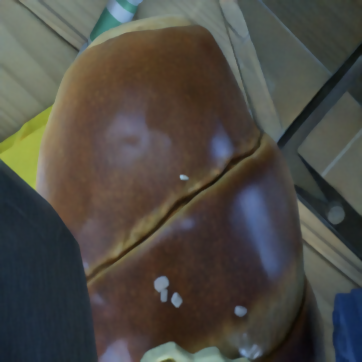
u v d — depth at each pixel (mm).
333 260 433
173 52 189
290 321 191
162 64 186
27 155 367
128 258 177
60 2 386
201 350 176
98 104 185
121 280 177
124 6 373
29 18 389
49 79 399
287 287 187
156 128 180
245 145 191
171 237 176
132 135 181
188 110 182
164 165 179
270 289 183
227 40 393
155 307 176
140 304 177
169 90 184
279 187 191
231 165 186
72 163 185
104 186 180
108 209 179
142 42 191
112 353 180
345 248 430
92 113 185
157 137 180
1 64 396
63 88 195
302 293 196
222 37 392
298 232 195
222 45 394
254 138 196
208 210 178
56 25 390
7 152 382
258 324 182
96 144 182
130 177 178
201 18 389
